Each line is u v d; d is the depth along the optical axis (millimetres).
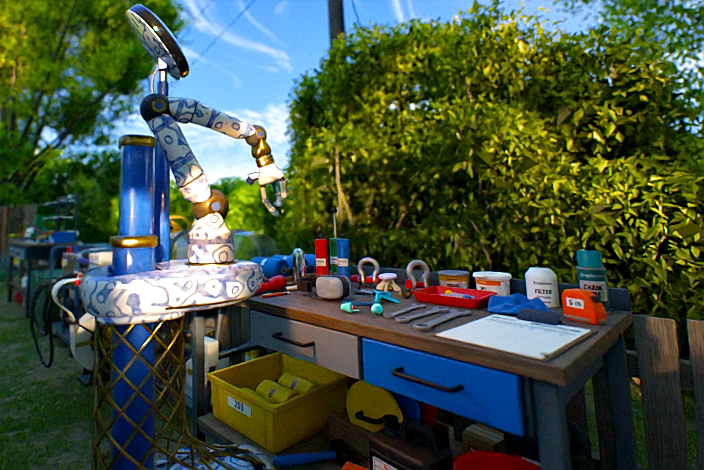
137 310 1004
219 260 1154
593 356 840
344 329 1093
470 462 1029
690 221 2079
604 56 2593
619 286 2127
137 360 1028
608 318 1051
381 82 3971
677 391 1126
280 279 1576
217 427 1584
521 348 811
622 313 1100
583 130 2992
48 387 2452
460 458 1025
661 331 1160
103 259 3717
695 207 2139
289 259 1864
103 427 958
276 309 1306
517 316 1091
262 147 1286
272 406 1391
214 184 9039
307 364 1830
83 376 2606
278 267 1750
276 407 1384
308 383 1698
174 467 1230
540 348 809
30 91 10743
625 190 2187
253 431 1476
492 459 1033
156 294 1012
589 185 2774
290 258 1867
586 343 852
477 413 823
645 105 2776
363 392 1426
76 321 2510
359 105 4285
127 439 959
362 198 4106
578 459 1002
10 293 5333
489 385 809
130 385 972
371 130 4043
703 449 1074
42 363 2897
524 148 2516
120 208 1105
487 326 978
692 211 2054
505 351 802
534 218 2563
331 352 1123
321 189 3947
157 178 1313
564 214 2338
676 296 2168
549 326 966
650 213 2377
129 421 962
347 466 1259
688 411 1988
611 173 2348
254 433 1472
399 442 1081
